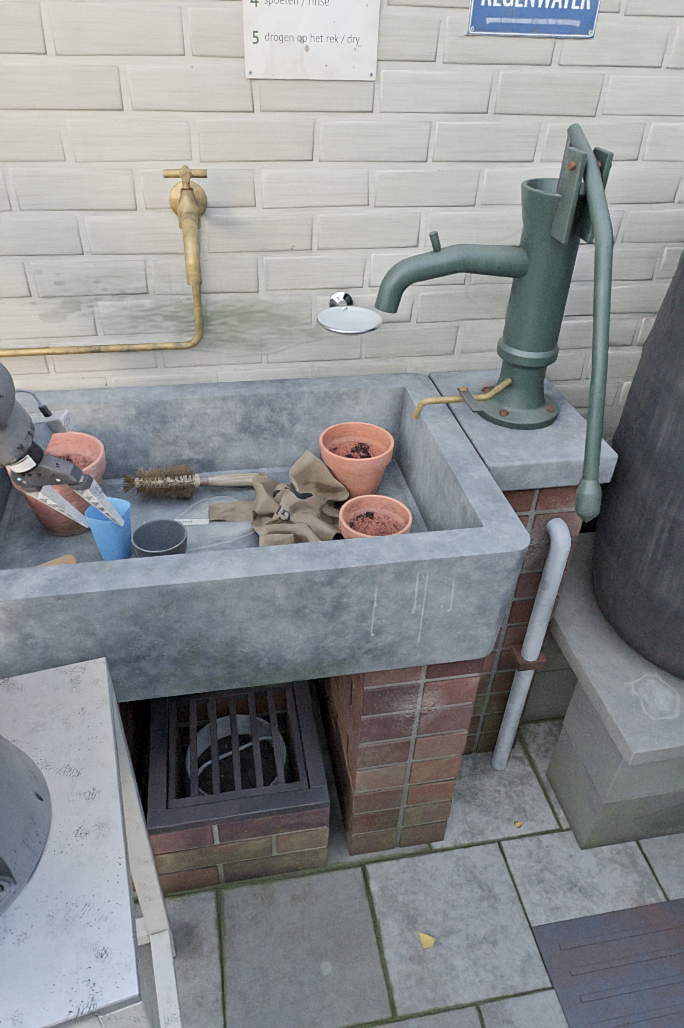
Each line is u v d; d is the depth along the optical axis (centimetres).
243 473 138.5
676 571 124.6
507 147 124.8
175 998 117.5
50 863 67.7
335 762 163.7
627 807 146.2
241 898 144.1
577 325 148.5
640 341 153.6
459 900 145.1
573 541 135.6
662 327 120.2
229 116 114.6
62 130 111.6
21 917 63.7
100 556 122.2
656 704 134.3
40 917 63.8
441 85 117.2
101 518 120.3
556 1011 129.8
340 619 102.8
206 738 155.3
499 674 155.9
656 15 116.9
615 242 139.4
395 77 115.3
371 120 118.7
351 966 134.7
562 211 105.9
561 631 149.2
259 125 115.8
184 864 138.5
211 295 131.2
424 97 117.8
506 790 165.5
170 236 123.5
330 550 98.9
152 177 117.6
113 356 134.4
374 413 142.7
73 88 108.3
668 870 151.5
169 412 134.5
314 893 145.4
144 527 119.0
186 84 110.7
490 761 171.6
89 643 96.7
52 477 102.9
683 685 138.3
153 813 131.6
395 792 139.7
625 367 157.0
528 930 140.9
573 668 145.2
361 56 112.4
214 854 138.3
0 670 96.9
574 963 135.9
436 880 148.3
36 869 67.2
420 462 132.7
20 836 65.8
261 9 106.4
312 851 144.8
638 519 128.7
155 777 137.5
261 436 140.9
